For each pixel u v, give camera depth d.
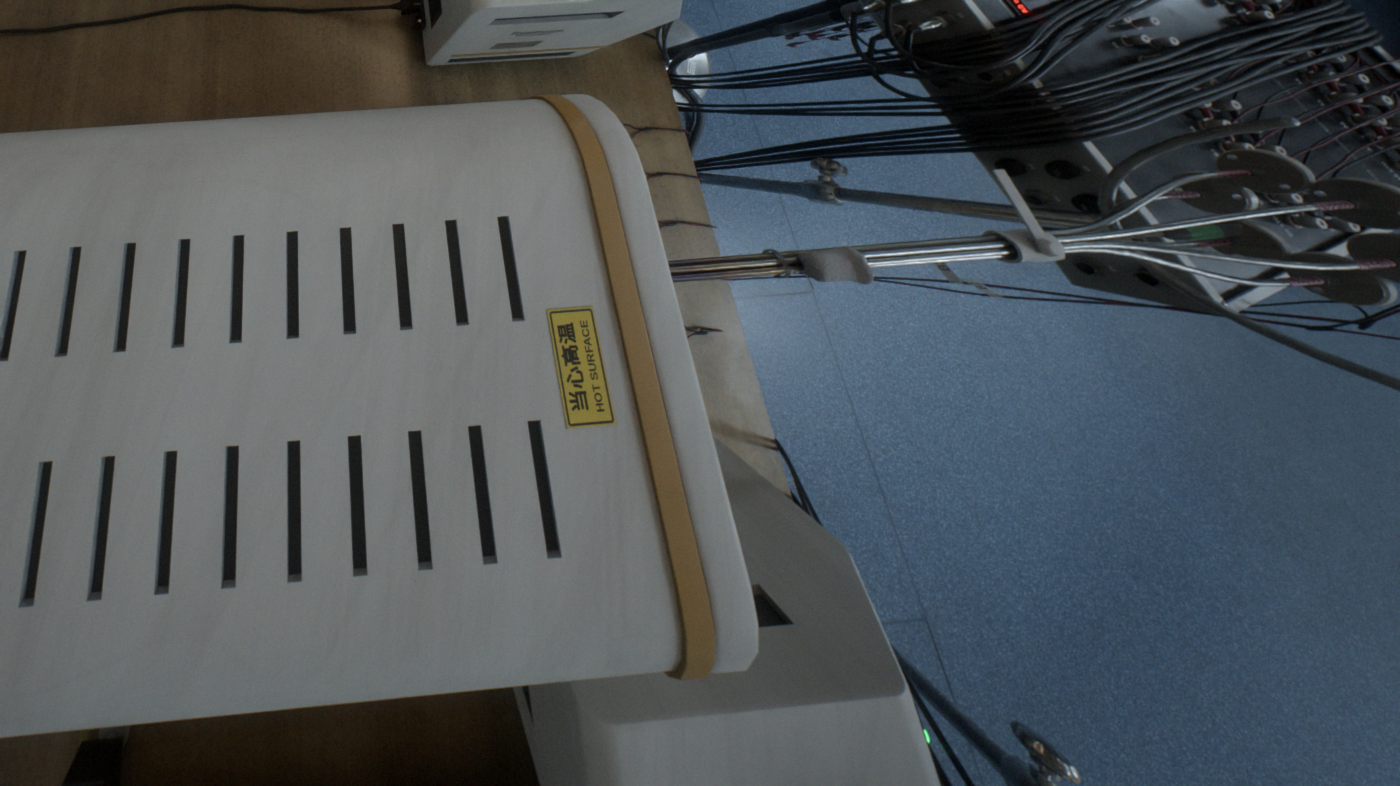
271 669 0.217
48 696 0.214
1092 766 1.020
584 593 0.225
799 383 1.258
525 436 0.246
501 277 0.272
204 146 0.311
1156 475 1.195
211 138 0.318
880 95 1.533
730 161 0.937
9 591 0.224
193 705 0.217
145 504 0.236
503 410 0.250
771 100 1.525
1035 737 0.532
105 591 0.225
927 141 0.643
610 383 0.255
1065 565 1.134
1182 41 0.578
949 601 1.110
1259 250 0.442
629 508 0.236
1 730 0.217
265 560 0.229
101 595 0.226
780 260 0.399
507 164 0.296
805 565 0.357
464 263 0.274
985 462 1.202
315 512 0.235
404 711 0.520
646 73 0.775
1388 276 0.387
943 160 1.462
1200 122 0.541
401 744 0.511
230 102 0.754
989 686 1.061
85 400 0.251
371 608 0.223
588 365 0.257
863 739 0.269
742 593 0.224
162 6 0.811
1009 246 0.409
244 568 0.228
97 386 0.253
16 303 0.270
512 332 0.263
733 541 0.231
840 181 1.439
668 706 0.277
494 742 0.512
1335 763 1.023
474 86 0.765
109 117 0.744
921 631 1.092
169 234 0.279
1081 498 1.178
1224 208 0.459
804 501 0.518
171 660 0.217
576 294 0.269
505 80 0.769
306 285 0.270
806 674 0.288
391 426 0.247
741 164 0.921
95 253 0.275
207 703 0.217
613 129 0.309
